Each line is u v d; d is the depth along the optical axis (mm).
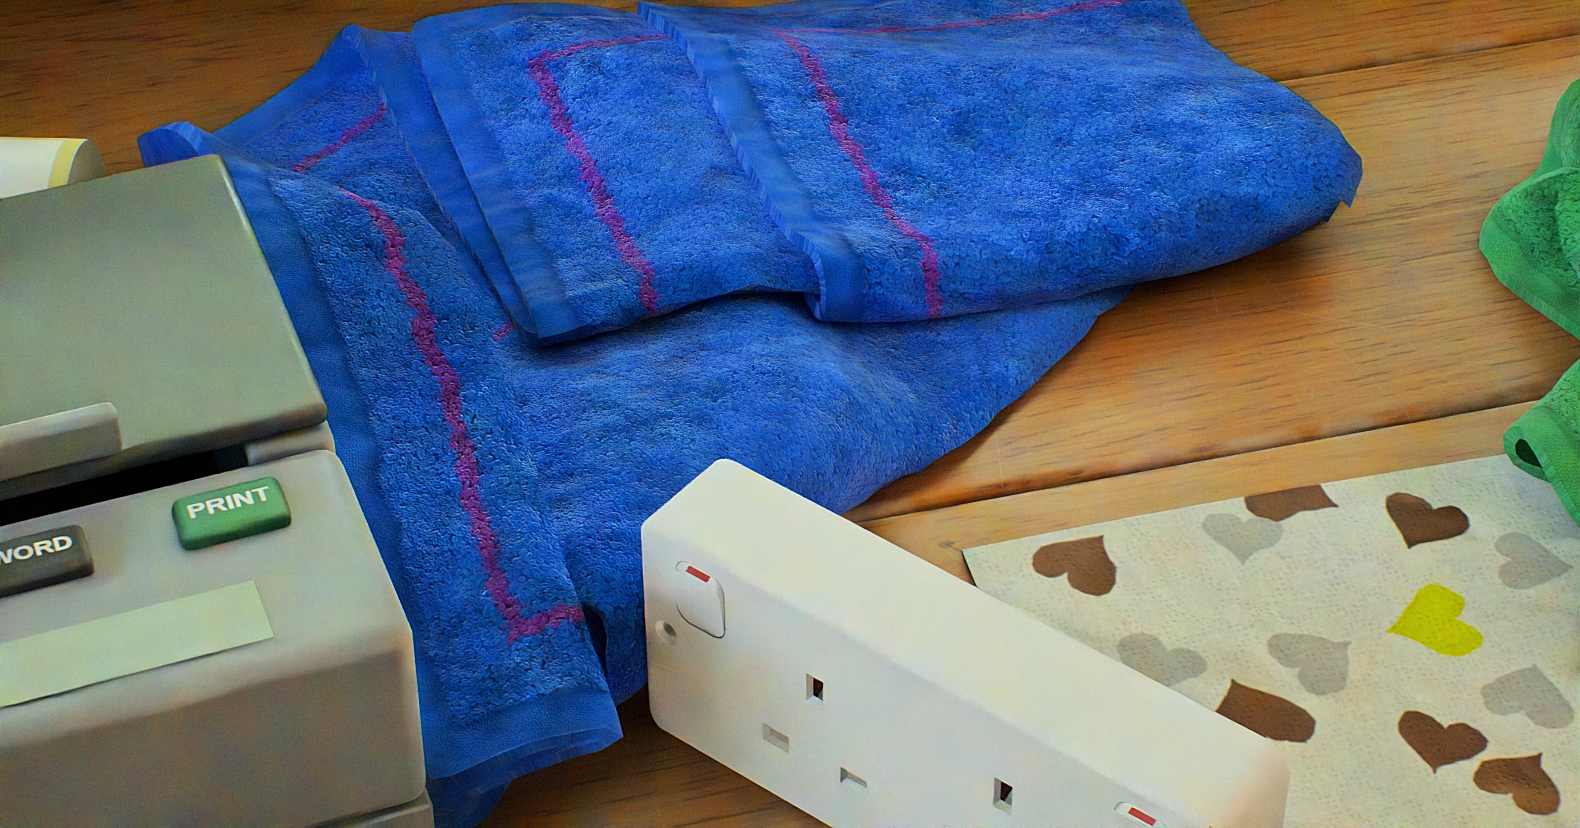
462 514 761
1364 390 863
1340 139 893
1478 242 913
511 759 720
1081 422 852
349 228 806
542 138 906
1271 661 785
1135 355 873
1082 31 972
